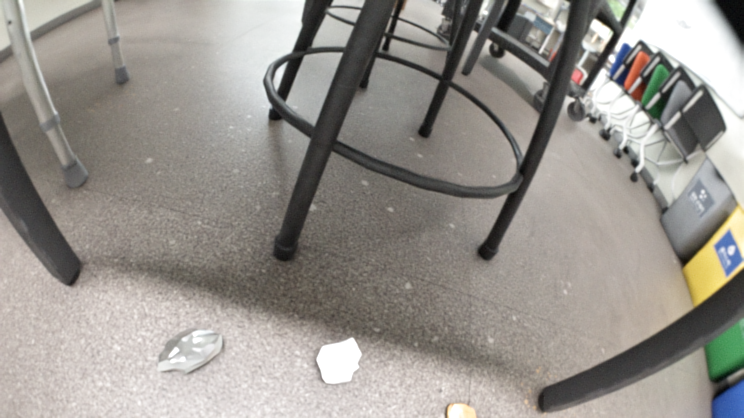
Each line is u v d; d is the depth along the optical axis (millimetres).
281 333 305
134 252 315
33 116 415
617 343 400
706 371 479
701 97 399
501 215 355
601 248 537
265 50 661
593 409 321
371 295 347
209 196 374
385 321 334
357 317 330
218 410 256
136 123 430
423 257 390
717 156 534
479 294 379
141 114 445
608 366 219
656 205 1080
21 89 478
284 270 342
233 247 344
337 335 316
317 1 286
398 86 665
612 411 324
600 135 1265
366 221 401
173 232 338
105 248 309
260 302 317
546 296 408
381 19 162
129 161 383
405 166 482
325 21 937
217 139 434
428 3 2652
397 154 495
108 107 448
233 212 368
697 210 642
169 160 396
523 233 470
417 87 692
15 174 149
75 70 535
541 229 492
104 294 283
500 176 547
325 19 959
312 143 245
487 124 677
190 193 371
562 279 438
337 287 344
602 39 2883
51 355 234
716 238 515
